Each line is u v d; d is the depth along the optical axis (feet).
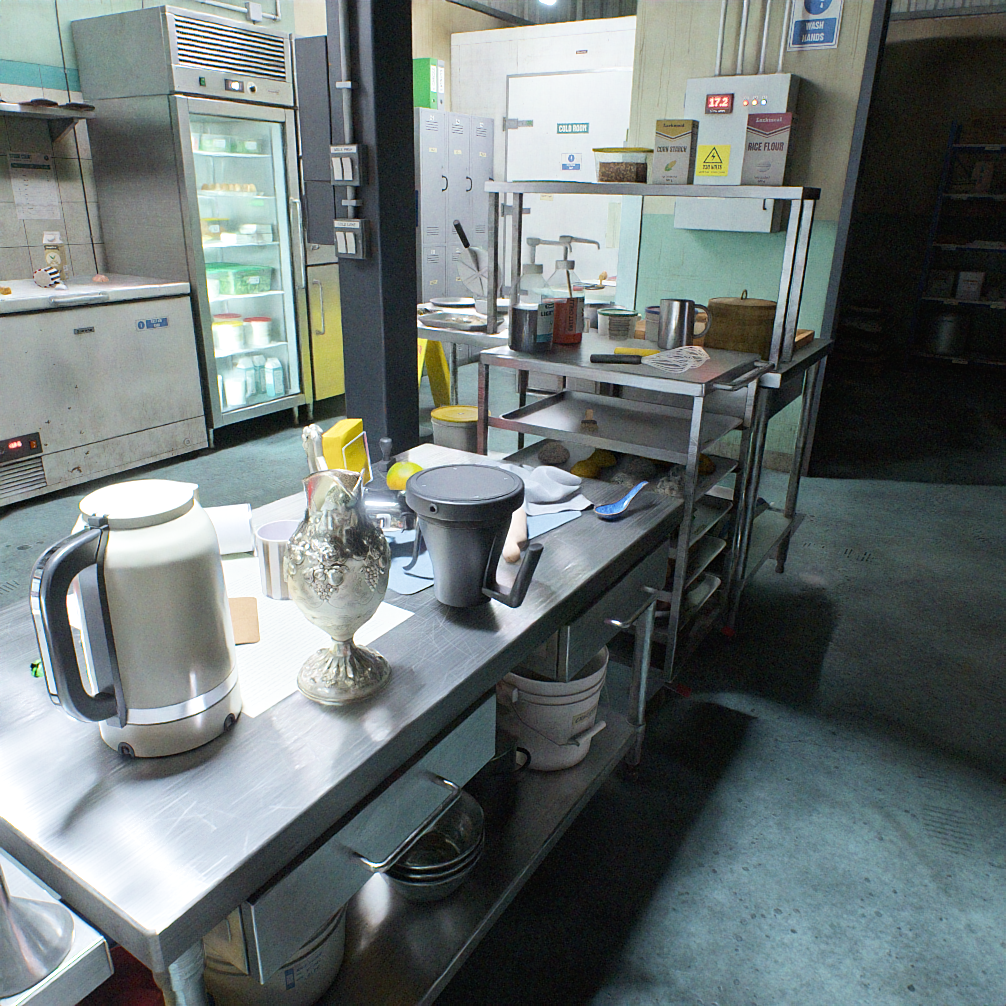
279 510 5.003
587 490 5.461
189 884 2.302
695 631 7.808
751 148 6.627
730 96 11.350
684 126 6.845
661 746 6.498
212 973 3.567
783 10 11.138
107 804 2.592
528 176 19.324
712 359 6.528
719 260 12.659
